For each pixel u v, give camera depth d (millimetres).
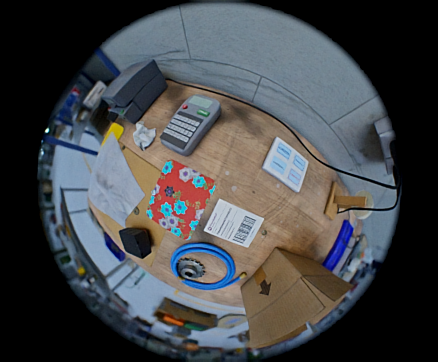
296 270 148
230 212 282
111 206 266
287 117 271
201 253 277
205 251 265
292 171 267
